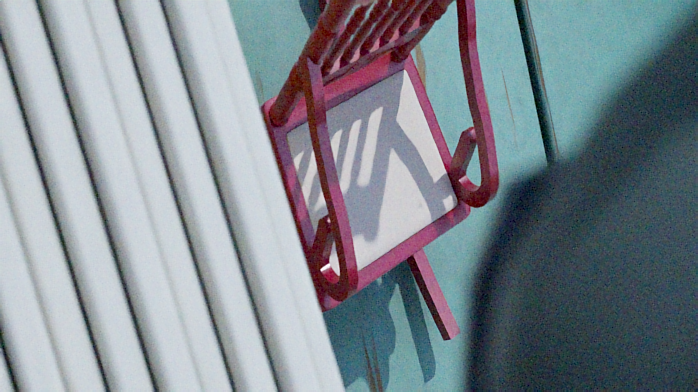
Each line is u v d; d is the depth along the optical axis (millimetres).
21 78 100
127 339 100
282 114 201
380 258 214
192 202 106
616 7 304
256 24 244
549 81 287
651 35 310
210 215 106
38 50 100
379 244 214
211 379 106
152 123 109
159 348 100
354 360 244
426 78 266
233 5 242
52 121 100
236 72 112
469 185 222
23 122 101
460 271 263
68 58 100
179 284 106
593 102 294
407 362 251
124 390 100
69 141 100
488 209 270
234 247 110
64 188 100
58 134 100
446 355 257
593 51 297
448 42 271
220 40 112
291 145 208
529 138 280
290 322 107
